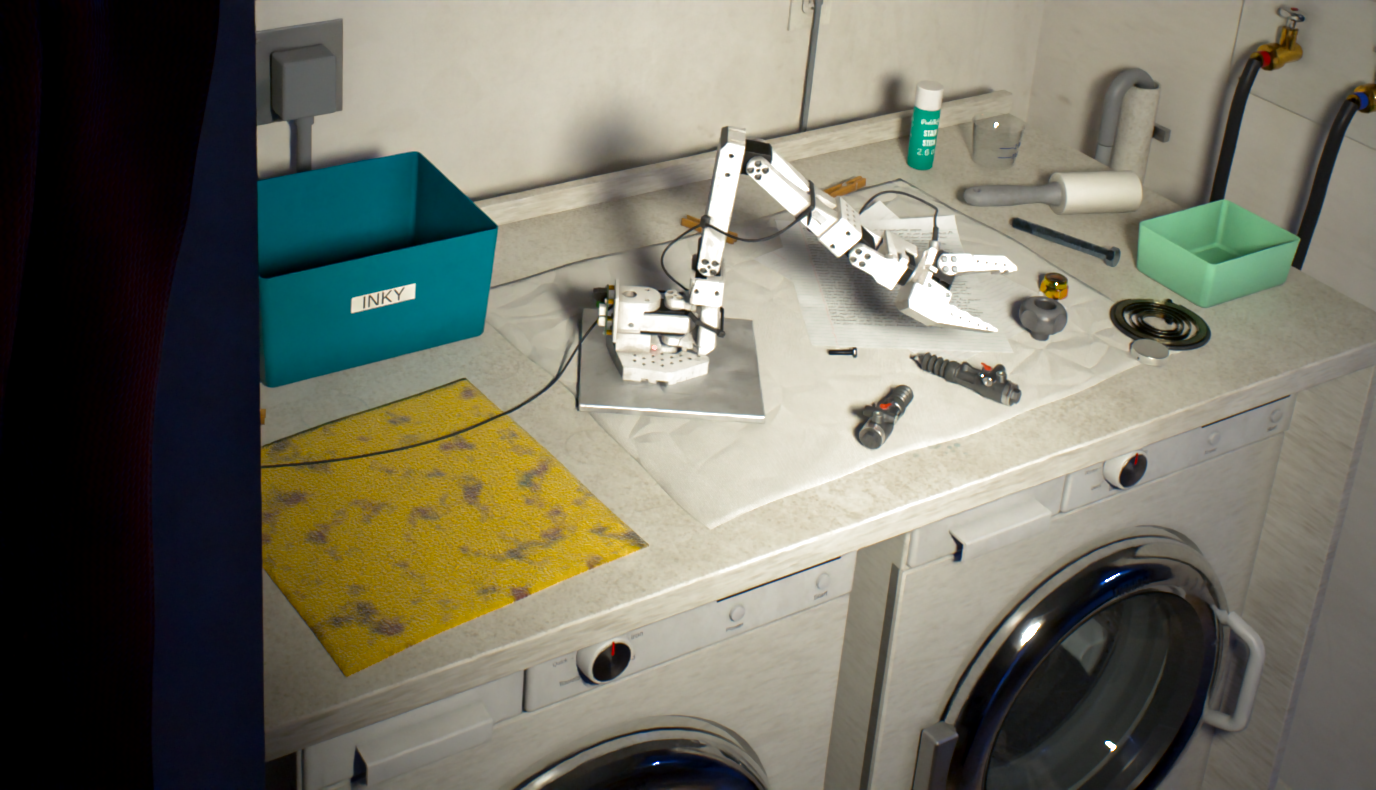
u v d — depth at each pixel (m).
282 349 1.677
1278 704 2.107
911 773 1.899
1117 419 1.708
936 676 1.860
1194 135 2.350
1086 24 2.497
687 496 1.559
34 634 0.828
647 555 1.481
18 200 0.680
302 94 1.940
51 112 0.691
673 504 1.549
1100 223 2.104
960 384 1.749
